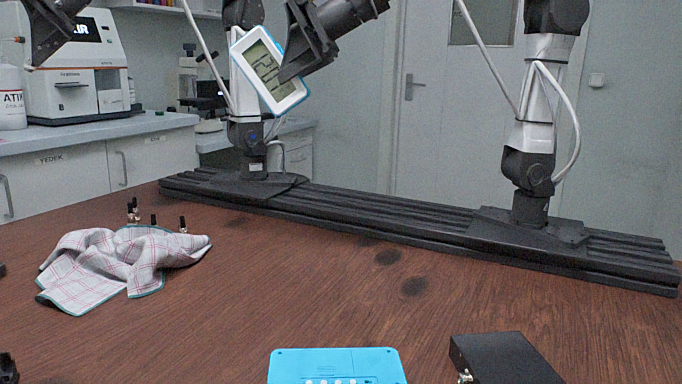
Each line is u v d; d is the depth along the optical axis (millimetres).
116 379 488
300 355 470
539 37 732
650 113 2223
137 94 2500
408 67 2781
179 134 1983
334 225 926
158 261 678
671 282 688
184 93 2470
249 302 650
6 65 1495
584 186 2432
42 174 1468
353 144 2982
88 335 562
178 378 493
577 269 746
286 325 597
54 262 697
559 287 719
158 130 1839
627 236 833
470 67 2622
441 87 2721
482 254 806
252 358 530
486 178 2729
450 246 829
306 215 958
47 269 688
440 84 2720
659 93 2187
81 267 703
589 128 2357
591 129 2354
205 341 558
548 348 564
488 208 915
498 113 2613
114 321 593
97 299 641
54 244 819
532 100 753
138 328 580
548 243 773
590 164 2394
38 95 1589
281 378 435
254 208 1005
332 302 657
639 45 2178
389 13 2666
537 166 766
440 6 2616
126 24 2372
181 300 649
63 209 1000
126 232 790
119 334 566
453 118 2733
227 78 3149
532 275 757
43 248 801
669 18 2102
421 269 768
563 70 743
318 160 3129
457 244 829
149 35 2513
